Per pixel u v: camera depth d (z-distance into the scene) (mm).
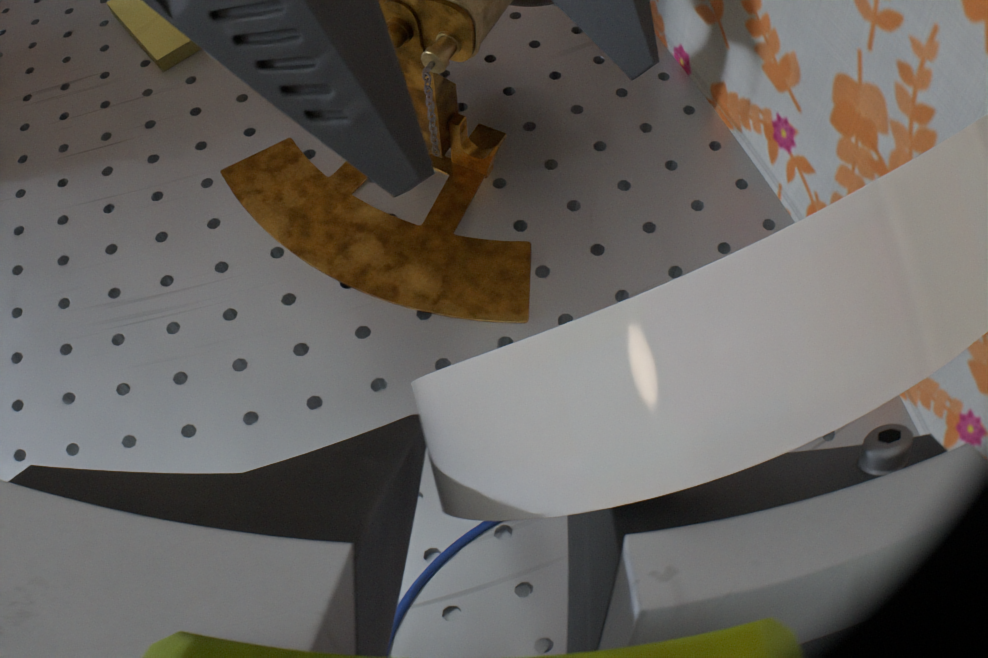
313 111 97
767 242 51
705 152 308
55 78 442
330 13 89
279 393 268
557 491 56
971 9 148
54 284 326
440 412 75
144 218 349
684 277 54
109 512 56
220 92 406
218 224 345
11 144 405
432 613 186
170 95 411
